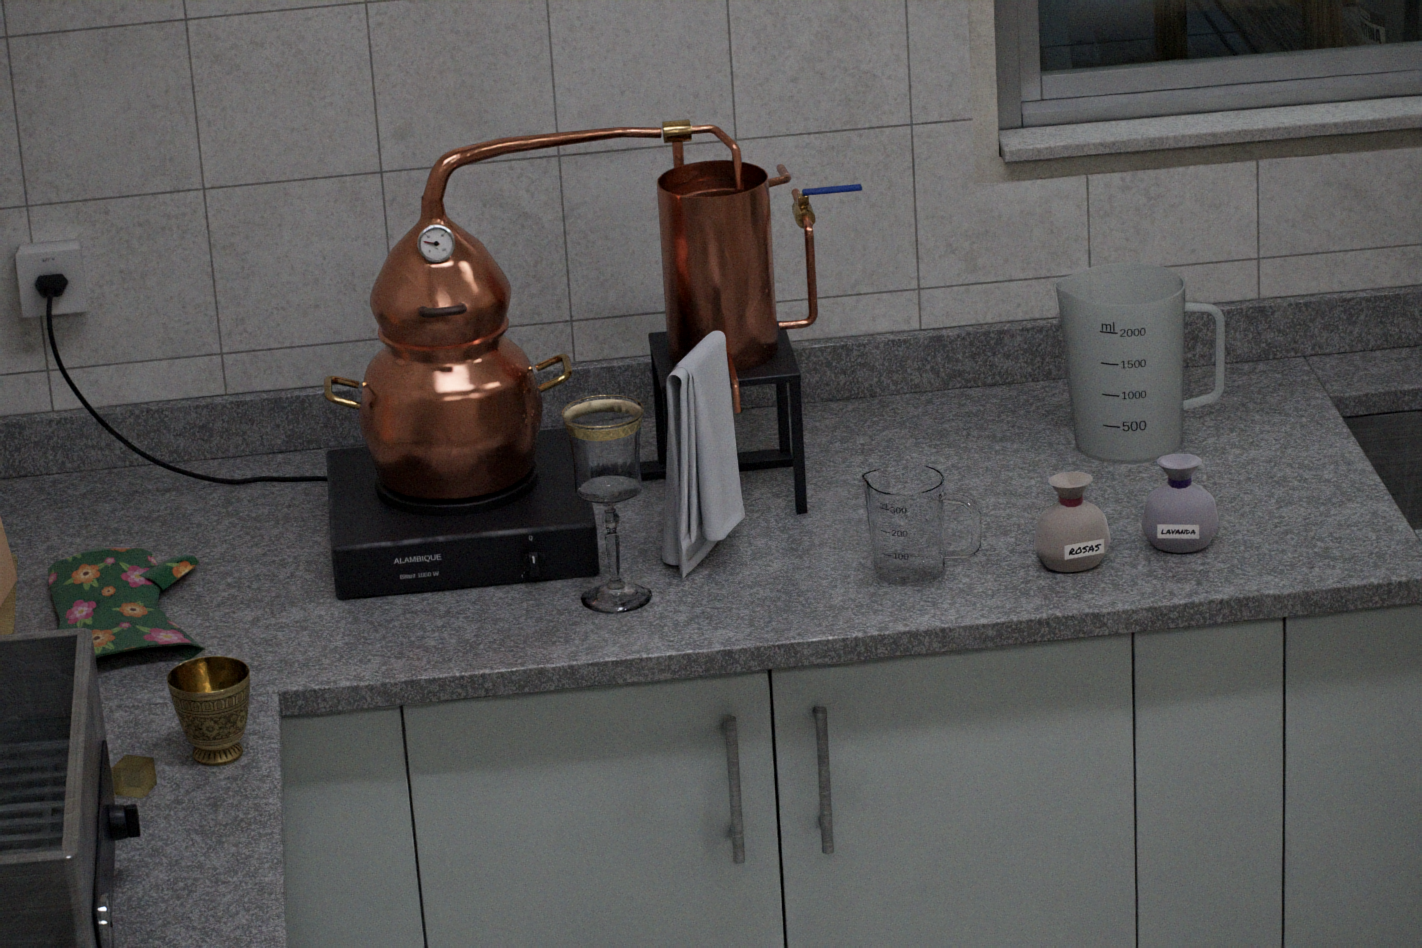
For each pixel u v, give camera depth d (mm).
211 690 4112
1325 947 4509
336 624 4361
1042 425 4734
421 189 4706
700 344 4381
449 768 4313
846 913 4429
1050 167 4779
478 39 4643
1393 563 4343
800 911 4422
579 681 4254
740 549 4474
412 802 4325
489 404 4403
